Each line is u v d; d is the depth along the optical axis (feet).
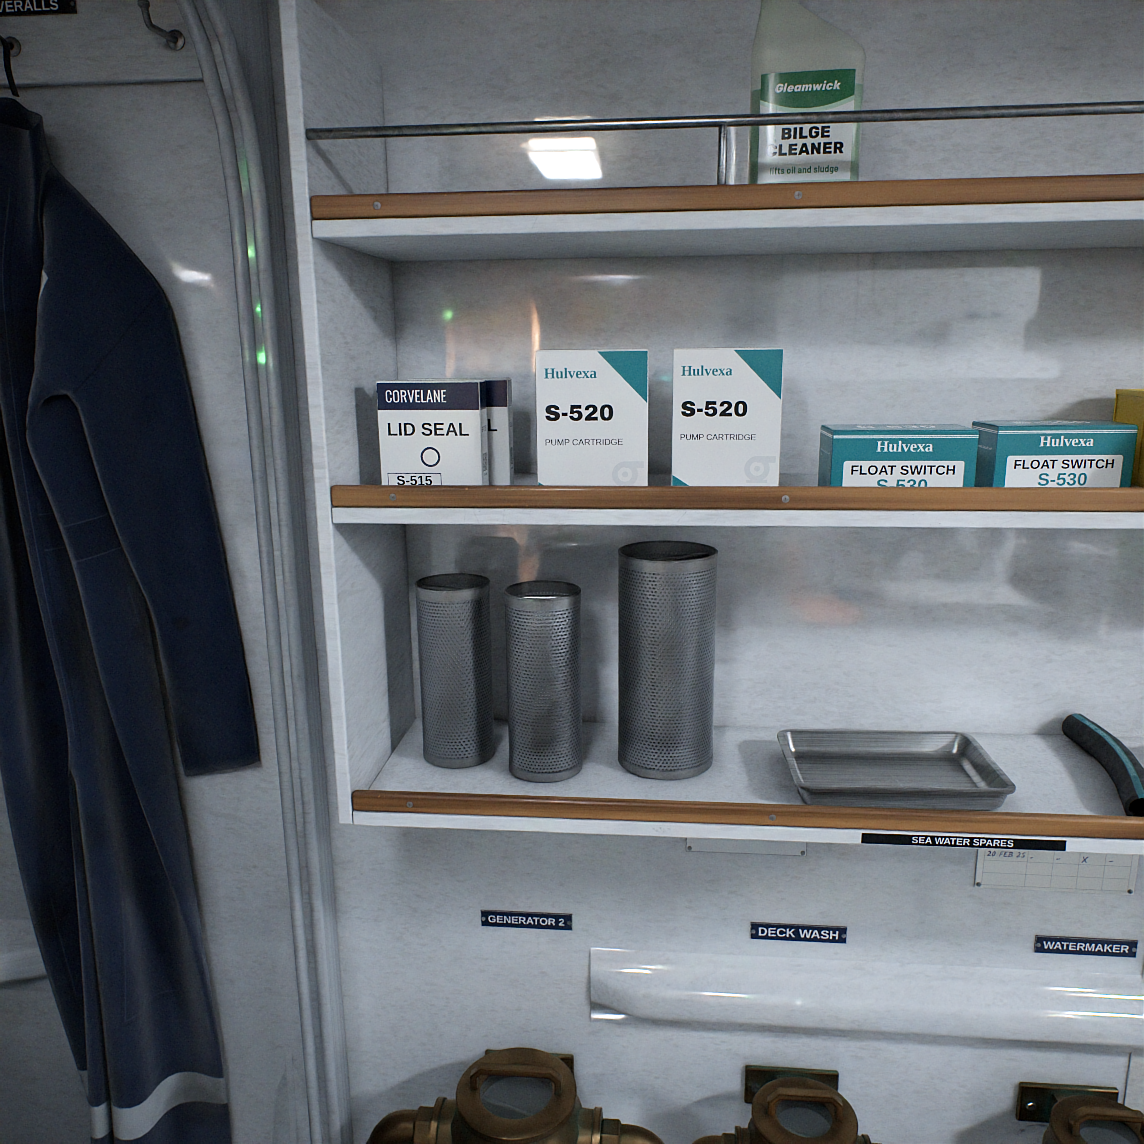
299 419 3.958
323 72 3.002
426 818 3.338
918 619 3.906
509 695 3.567
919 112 2.690
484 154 3.650
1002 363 3.647
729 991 4.272
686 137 3.569
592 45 3.527
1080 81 3.404
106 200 3.825
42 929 4.414
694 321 3.719
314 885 4.188
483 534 3.997
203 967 4.443
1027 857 4.090
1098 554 3.778
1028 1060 4.324
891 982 4.270
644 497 3.005
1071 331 3.598
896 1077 4.408
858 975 4.289
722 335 3.721
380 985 4.558
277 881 4.479
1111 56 3.377
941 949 4.238
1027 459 3.207
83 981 4.282
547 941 4.417
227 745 4.267
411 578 4.072
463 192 2.848
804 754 3.754
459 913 4.427
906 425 3.237
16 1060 4.868
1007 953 4.212
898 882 4.183
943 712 3.986
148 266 3.870
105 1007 4.301
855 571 3.885
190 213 3.806
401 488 3.074
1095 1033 4.117
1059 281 3.562
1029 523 2.911
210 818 4.435
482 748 3.719
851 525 2.964
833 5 3.422
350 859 4.415
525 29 3.536
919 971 4.262
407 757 3.801
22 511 3.808
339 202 2.885
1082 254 3.533
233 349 3.916
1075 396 3.650
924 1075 4.392
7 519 3.966
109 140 3.770
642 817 3.259
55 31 3.641
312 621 4.127
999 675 3.928
